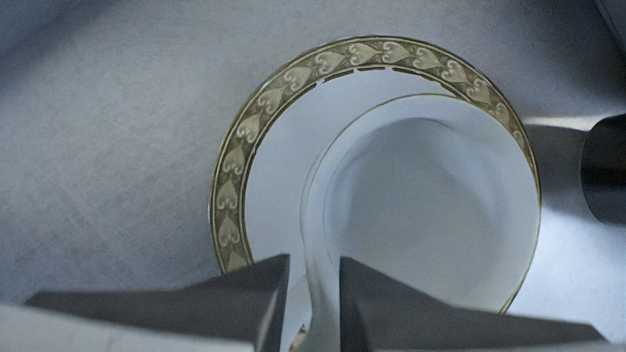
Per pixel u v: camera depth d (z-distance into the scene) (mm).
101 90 169
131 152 170
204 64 172
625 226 158
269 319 56
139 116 170
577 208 183
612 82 185
